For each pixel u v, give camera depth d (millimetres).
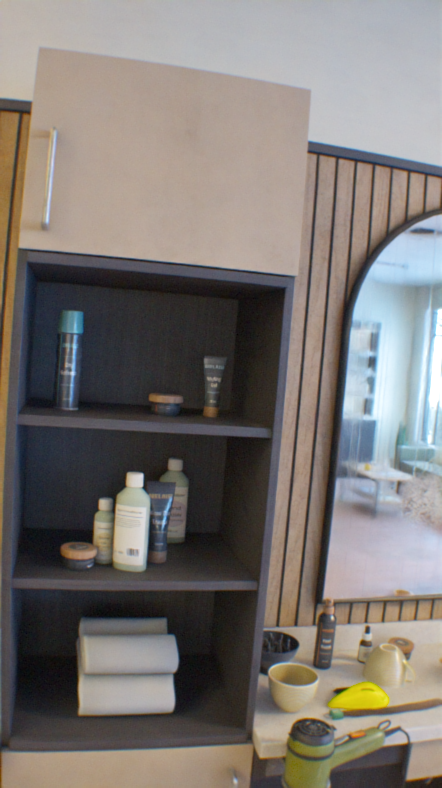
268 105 1135
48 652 1493
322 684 1465
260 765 1247
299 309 1556
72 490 1475
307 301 1565
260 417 1295
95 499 1489
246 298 1456
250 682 1245
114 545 1243
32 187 1056
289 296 1194
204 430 1190
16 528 1218
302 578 1620
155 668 1293
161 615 1549
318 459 1600
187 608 1563
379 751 1309
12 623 1180
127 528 1229
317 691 1430
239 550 1382
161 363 1498
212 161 1121
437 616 1724
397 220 1596
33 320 1381
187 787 1214
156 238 1111
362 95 1574
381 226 1587
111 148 1079
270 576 1598
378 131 1592
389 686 1459
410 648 1602
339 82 1557
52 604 1486
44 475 1458
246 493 1358
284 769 1255
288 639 1523
